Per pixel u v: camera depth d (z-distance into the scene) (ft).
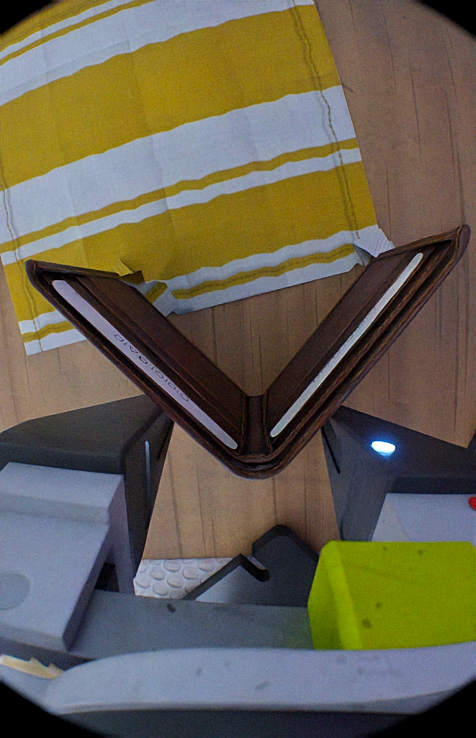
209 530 0.572
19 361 0.549
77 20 0.460
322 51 0.451
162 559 0.586
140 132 0.484
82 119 0.484
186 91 0.471
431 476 0.197
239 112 0.473
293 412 0.356
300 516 0.559
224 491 0.560
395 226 0.487
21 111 0.485
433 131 0.463
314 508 0.556
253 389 0.533
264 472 0.318
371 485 0.223
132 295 0.473
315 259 0.497
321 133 0.470
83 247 0.513
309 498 0.554
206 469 0.556
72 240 0.513
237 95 0.469
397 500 0.195
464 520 0.180
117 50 0.467
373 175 0.478
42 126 0.487
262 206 0.491
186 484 0.562
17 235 0.516
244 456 0.341
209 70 0.464
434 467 0.206
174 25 0.457
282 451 0.329
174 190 0.494
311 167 0.479
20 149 0.495
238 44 0.456
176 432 0.550
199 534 0.574
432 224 0.483
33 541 0.165
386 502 0.200
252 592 0.539
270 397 0.477
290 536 0.527
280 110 0.468
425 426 0.526
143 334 0.386
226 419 0.379
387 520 0.196
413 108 0.460
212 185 0.490
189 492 0.564
